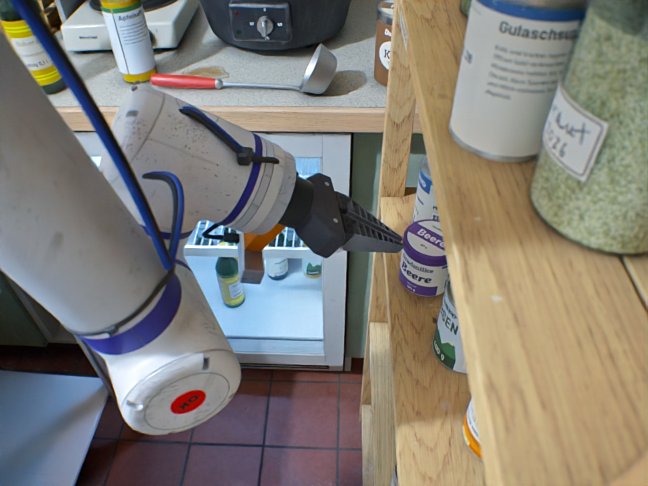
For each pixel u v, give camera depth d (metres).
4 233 0.266
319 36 0.966
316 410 1.413
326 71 0.818
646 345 0.241
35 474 1.058
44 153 0.260
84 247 0.298
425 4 0.571
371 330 1.049
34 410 1.166
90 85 0.905
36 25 0.222
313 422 1.387
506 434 0.210
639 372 0.230
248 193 0.476
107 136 0.274
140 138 0.418
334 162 0.911
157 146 0.426
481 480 0.503
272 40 0.914
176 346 0.382
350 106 0.838
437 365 0.600
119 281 0.328
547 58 0.296
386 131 0.739
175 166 0.438
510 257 0.284
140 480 1.273
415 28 0.520
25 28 0.794
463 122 0.351
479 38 0.310
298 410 1.413
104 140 0.274
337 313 1.220
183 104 0.455
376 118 0.834
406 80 0.681
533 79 0.305
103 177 0.315
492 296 0.264
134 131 0.415
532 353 0.239
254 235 0.574
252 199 0.481
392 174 0.793
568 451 0.204
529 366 0.234
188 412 0.412
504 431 0.211
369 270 1.161
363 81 0.901
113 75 0.932
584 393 0.223
